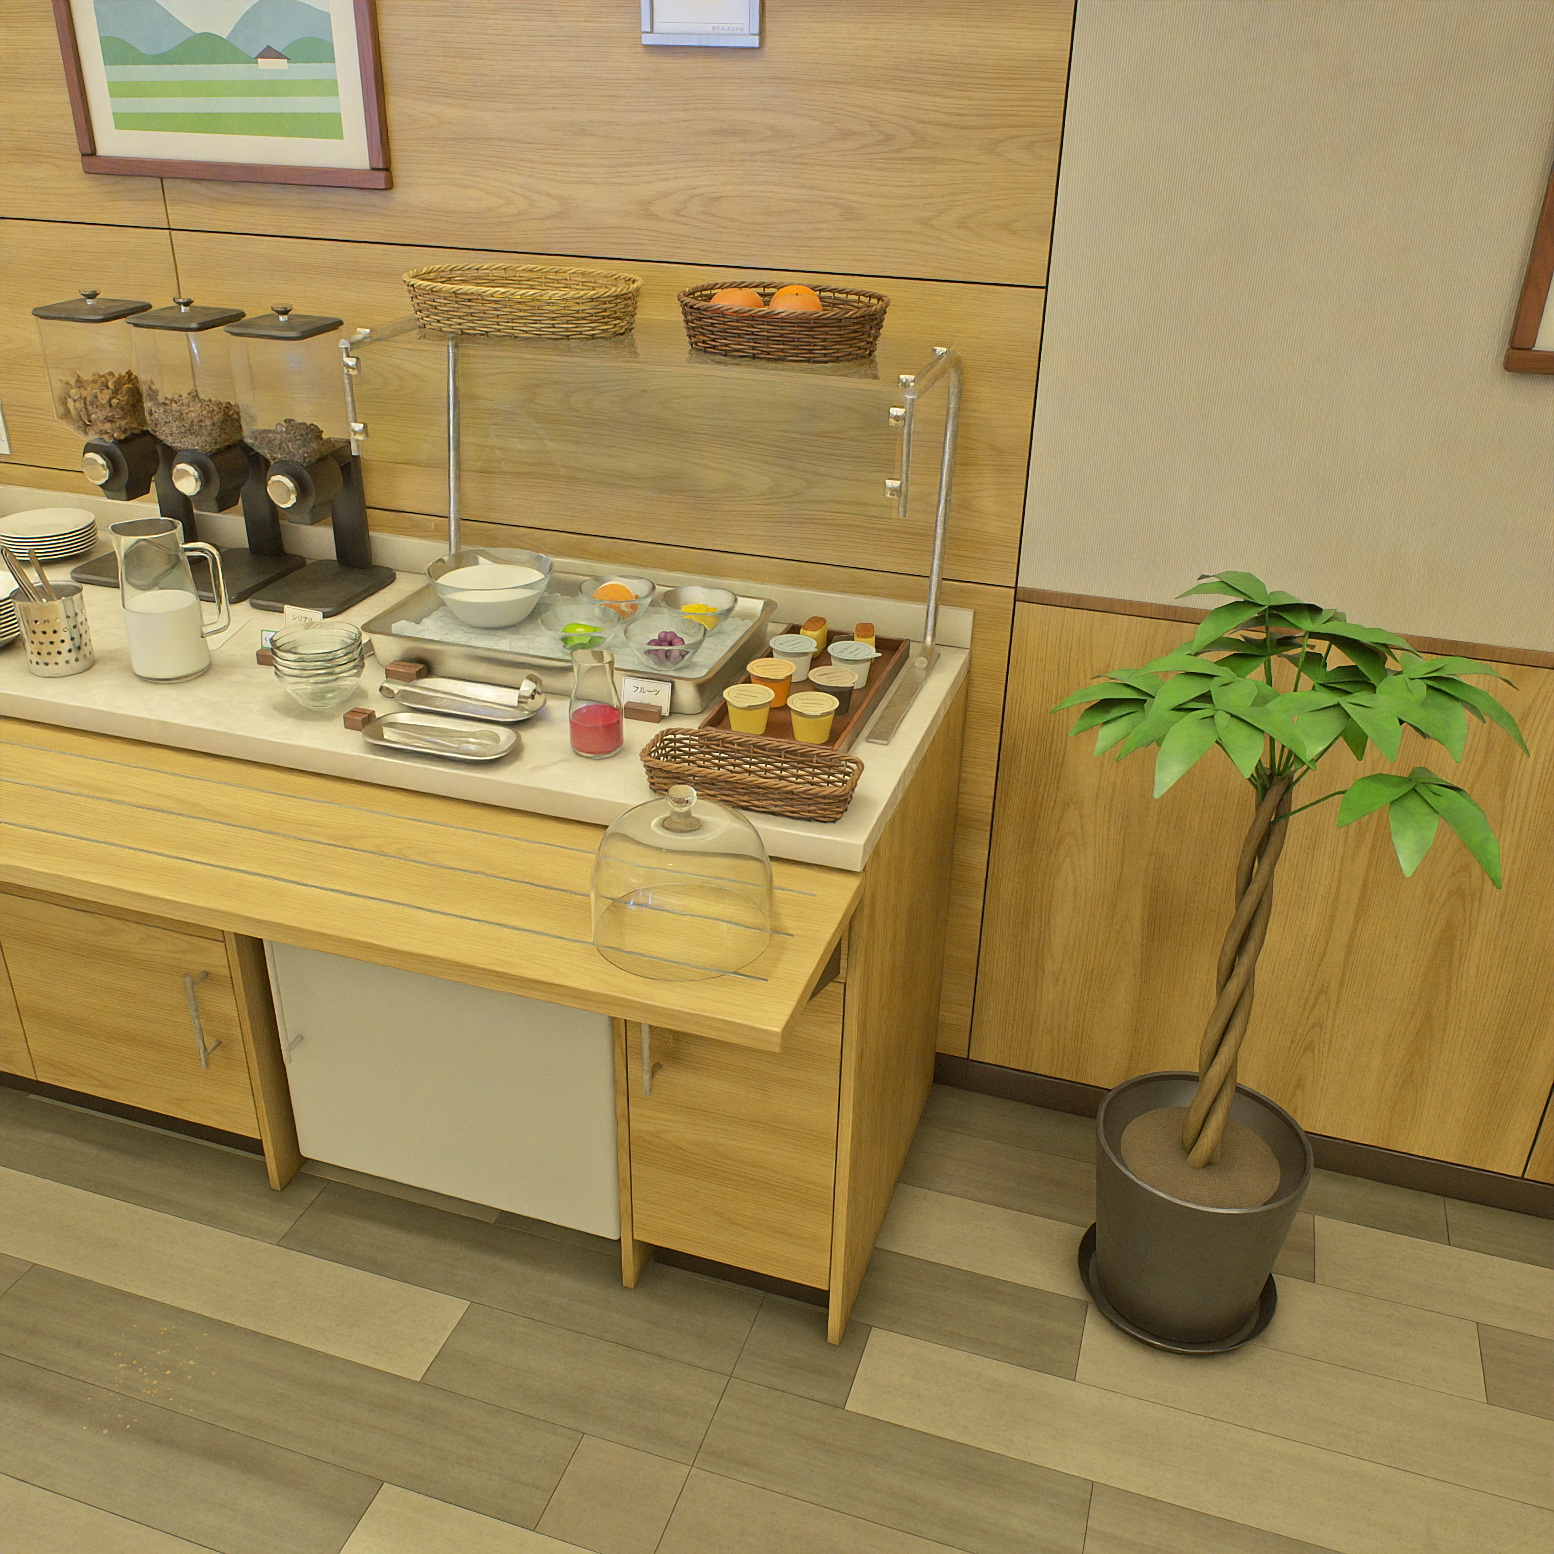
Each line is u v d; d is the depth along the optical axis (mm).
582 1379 2035
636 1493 1879
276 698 2013
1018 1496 1884
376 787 1891
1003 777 2310
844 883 1698
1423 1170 2376
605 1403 2000
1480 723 2037
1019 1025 2508
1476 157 1748
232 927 1634
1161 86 1821
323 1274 2197
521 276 2114
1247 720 1573
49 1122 2488
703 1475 1904
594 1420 1976
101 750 1973
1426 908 2181
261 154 2235
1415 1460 1942
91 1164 2399
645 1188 2080
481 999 2076
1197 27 1781
